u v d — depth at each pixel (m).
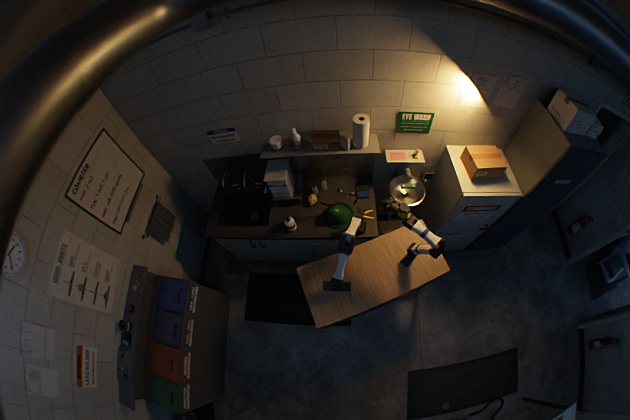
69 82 0.157
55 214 0.786
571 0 0.192
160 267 1.872
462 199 1.496
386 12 0.868
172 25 0.371
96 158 1.130
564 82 0.923
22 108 0.088
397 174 1.954
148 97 1.237
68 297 0.805
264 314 2.379
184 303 1.638
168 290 1.697
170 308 1.615
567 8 0.215
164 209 1.903
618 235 1.254
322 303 1.556
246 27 0.937
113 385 0.928
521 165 1.432
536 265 2.281
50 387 0.375
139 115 1.362
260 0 0.810
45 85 0.115
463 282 2.350
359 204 1.943
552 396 1.331
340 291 1.589
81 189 1.007
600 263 1.919
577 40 0.289
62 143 0.806
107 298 1.165
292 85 1.296
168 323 1.548
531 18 0.317
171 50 0.972
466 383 1.764
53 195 0.769
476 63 1.038
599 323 1.311
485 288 2.271
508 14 0.701
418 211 2.547
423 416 1.655
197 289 1.861
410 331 2.166
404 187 1.822
